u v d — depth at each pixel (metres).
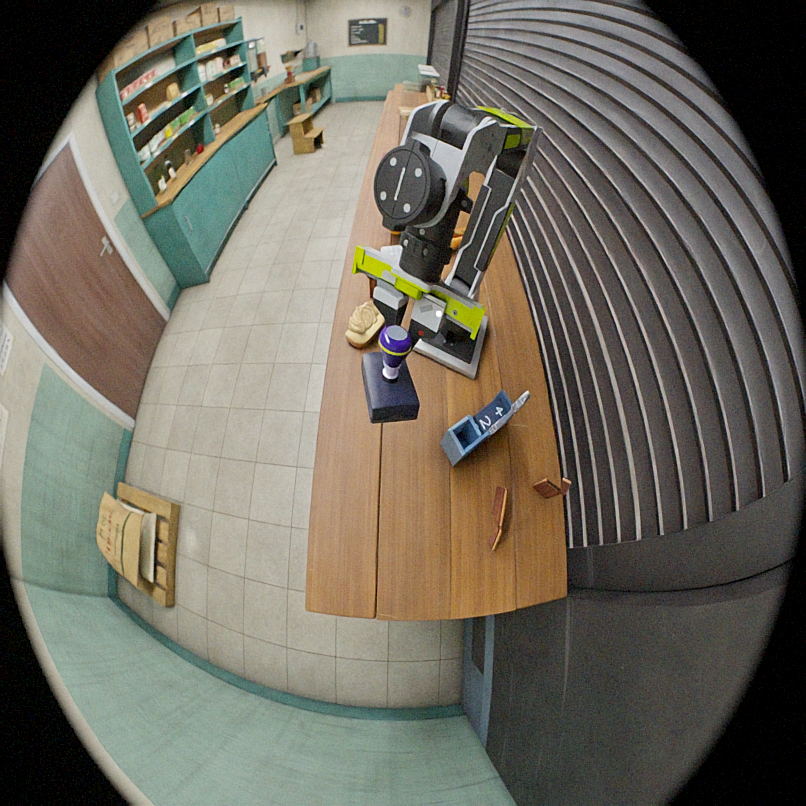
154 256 1.419
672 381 0.309
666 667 0.149
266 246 2.084
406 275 0.276
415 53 3.135
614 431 0.491
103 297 0.920
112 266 0.945
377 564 0.495
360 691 1.062
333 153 2.843
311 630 1.160
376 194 0.199
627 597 0.321
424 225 0.225
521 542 0.515
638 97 0.174
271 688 1.003
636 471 0.408
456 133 0.183
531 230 0.857
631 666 0.228
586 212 0.516
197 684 0.739
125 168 0.678
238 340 1.718
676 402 0.299
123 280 1.110
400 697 1.062
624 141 0.292
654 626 0.211
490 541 0.504
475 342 0.636
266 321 1.782
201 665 0.911
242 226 2.220
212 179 1.576
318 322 1.792
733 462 0.146
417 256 0.252
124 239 0.994
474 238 0.442
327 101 4.049
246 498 1.363
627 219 0.372
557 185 0.633
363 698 1.048
